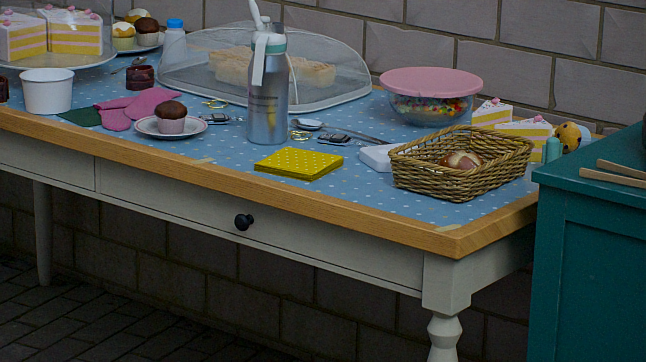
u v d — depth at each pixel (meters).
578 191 2.710
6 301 4.342
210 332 4.175
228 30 3.928
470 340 3.697
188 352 4.054
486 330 3.666
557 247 2.777
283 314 4.039
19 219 4.587
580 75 3.356
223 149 3.153
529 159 3.127
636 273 2.702
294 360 4.025
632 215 2.671
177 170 3.085
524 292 3.573
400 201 2.886
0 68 3.696
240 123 3.327
